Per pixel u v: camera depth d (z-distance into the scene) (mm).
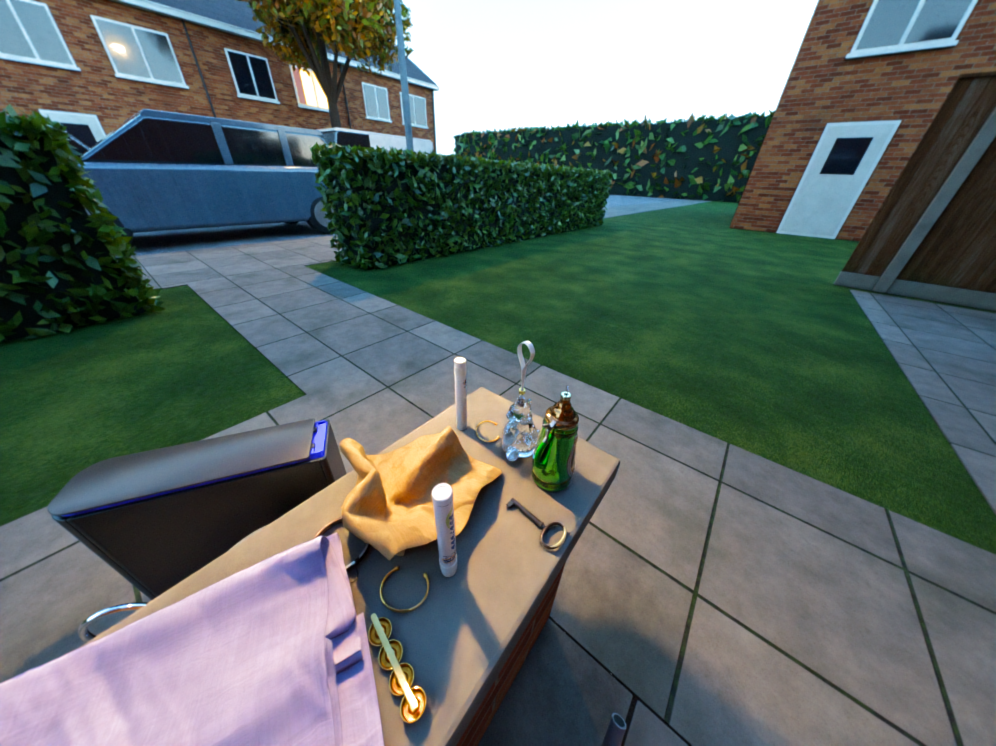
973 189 2760
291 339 1928
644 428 1338
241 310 2293
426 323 2206
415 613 285
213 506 589
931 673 680
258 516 640
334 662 245
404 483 380
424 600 292
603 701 629
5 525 887
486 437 482
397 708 234
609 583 816
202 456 608
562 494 399
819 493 1080
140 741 207
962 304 3022
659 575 836
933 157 2828
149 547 582
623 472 1131
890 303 2994
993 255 2822
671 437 1296
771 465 1183
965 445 1313
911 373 1830
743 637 726
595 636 719
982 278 2903
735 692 646
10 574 782
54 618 710
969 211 2815
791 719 615
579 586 807
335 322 2167
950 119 2704
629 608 769
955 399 1610
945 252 2981
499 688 526
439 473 411
